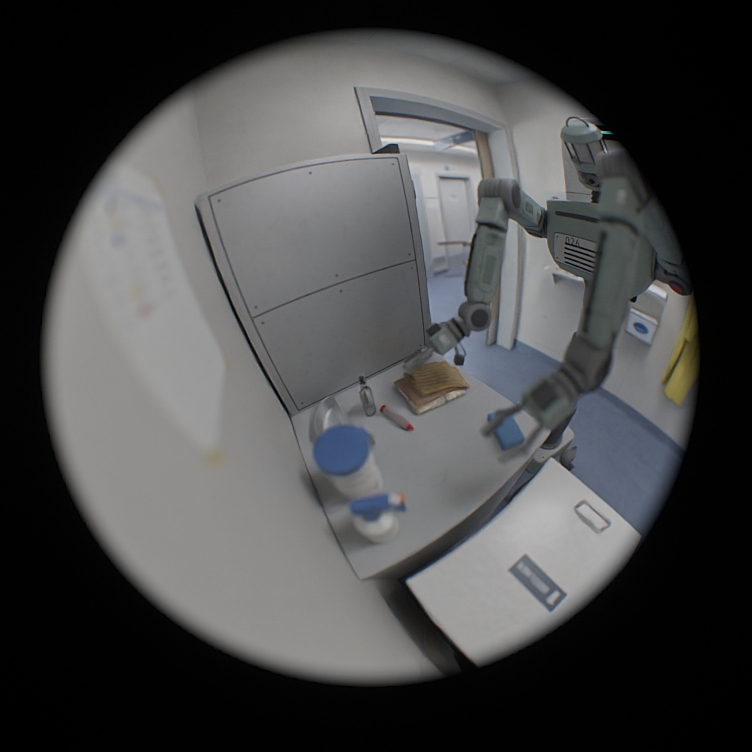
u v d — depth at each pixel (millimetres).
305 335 620
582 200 428
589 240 383
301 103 535
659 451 620
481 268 470
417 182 3264
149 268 140
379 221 565
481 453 480
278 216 448
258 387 479
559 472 372
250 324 533
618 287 176
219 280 461
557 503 317
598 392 1307
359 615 179
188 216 294
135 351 102
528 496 361
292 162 686
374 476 416
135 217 109
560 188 951
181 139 231
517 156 1076
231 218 397
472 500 393
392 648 140
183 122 222
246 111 459
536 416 281
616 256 165
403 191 549
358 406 703
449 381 655
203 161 505
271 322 558
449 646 361
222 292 459
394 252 630
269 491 240
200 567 65
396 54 451
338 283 597
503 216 418
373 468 407
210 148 490
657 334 670
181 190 256
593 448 1009
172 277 195
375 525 311
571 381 255
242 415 293
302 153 681
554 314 1546
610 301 191
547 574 202
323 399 697
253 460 248
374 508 286
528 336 1912
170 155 184
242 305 503
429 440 550
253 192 392
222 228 398
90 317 59
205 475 133
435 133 2054
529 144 914
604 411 1177
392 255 631
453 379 667
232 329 445
